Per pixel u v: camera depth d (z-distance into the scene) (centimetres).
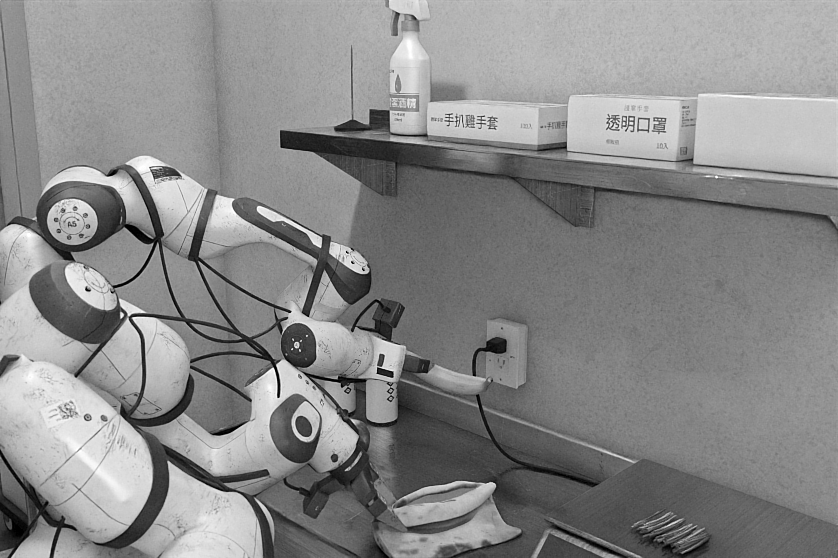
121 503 91.5
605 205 155.2
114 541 93.9
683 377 150.3
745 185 112.2
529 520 149.6
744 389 143.0
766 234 136.2
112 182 135.8
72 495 91.1
